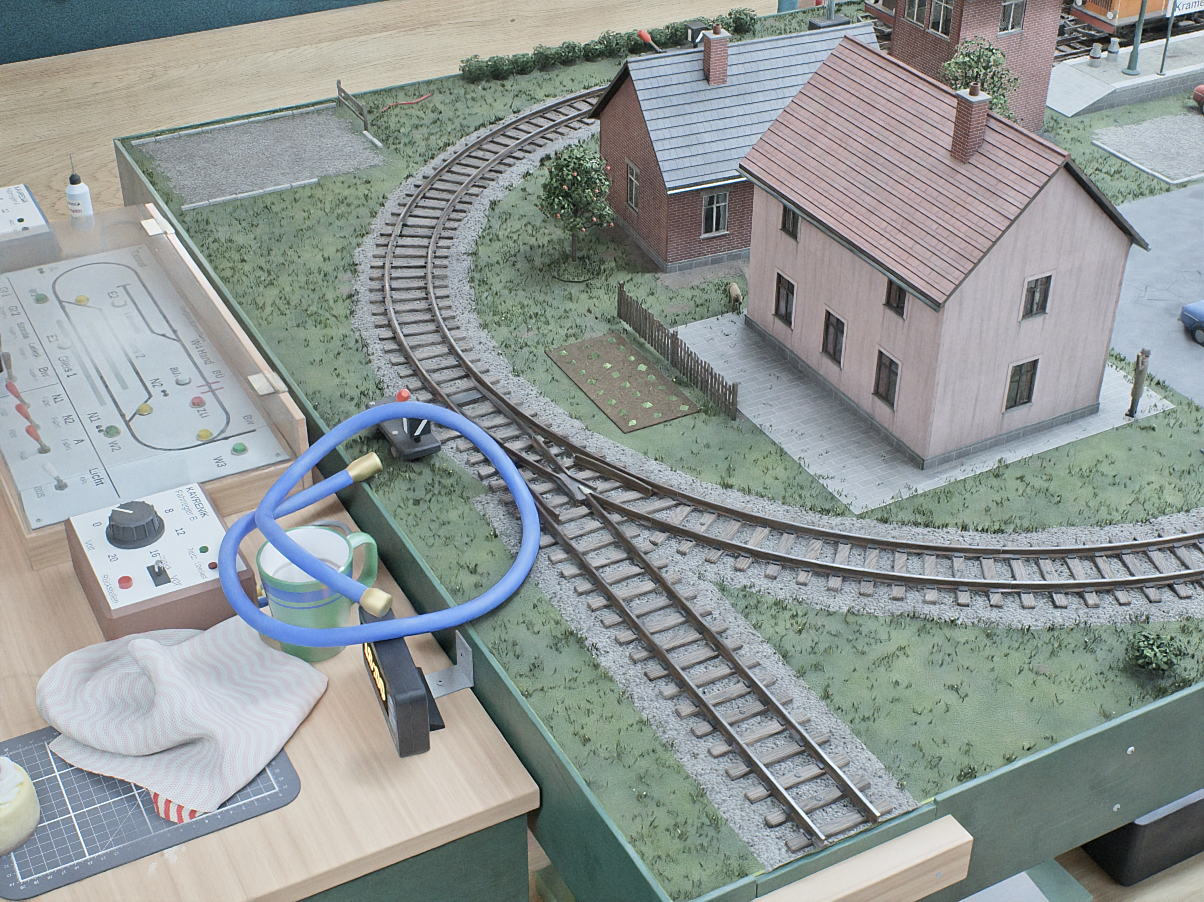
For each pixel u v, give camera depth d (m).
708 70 1.911
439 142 2.256
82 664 1.411
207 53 3.257
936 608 1.442
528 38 3.581
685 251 1.944
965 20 2.100
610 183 1.878
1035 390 1.641
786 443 1.656
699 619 1.407
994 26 2.131
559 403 1.716
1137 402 1.698
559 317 1.858
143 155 2.215
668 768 1.285
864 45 1.702
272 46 3.314
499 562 1.496
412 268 1.951
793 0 3.868
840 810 1.246
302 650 1.447
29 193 2.083
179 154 2.217
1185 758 1.406
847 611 1.440
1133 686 1.365
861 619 1.433
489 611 1.439
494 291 1.912
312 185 2.142
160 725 1.330
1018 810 1.317
